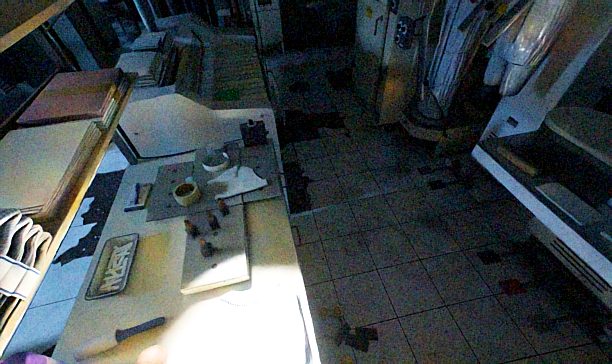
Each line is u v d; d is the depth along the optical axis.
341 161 2.805
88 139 0.828
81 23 3.710
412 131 2.653
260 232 1.161
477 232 2.168
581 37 1.616
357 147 2.951
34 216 0.640
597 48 1.565
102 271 1.060
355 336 1.679
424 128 2.563
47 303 1.936
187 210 1.197
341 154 2.882
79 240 2.278
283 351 0.826
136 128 1.499
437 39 2.598
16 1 0.800
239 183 1.286
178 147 1.632
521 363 1.591
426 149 2.879
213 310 0.923
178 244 1.138
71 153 0.761
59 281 2.040
